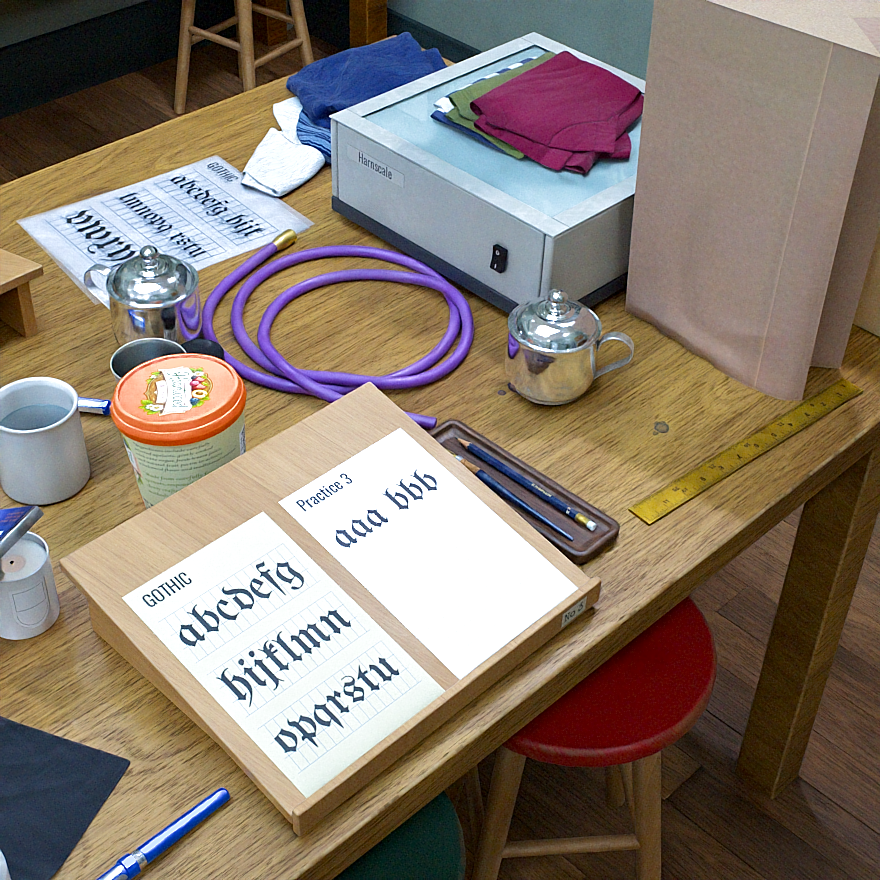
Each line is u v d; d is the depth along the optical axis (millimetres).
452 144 1543
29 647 1150
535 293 1457
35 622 1150
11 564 1140
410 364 1452
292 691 1072
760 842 1925
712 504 1305
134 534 1140
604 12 3067
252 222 1648
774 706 1883
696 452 1360
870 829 1947
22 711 1100
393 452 1245
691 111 1331
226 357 1431
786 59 1237
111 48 3521
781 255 1338
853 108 1220
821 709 2104
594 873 1881
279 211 1668
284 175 1709
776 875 1887
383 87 1834
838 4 1261
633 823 1737
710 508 1301
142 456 1210
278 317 1507
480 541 1198
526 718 1147
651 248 1457
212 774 1061
